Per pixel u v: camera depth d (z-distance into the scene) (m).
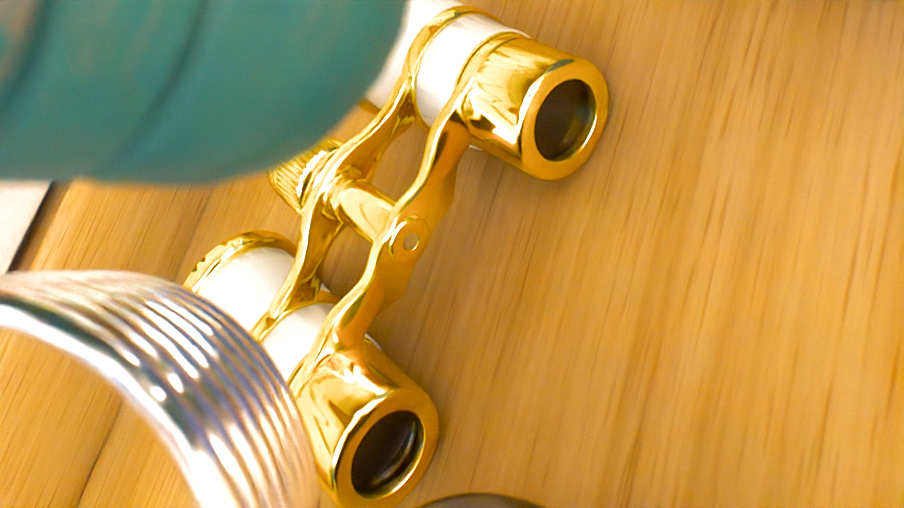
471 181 0.217
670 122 0.186
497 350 0.190
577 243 0.188
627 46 0.203
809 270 0.154
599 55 0.207
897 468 0.134
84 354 0.074
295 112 0.051
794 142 0.166
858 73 0.164
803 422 0.145
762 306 0.157
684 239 0.172
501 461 0.178
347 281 0.231
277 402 0.110
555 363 0.179
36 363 0.264
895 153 0.154
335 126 0.056
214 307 0.119
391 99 0.205
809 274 0.154
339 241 0.240
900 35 0.162
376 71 0.056
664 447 0.158
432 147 0.191
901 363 0.140
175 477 0.243
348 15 0.050
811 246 0.156
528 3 0.232
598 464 0.164
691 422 0.156
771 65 0.176
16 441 0.260
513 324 0.190
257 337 0.198
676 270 0.170
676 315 0.166
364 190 0.193
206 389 0.086
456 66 0.197
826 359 0.147
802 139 0.165
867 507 0.135
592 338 0.176
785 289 0.156
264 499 0.084
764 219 0.163
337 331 0.188
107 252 0.277
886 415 0.138
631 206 0.183
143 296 0.100
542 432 0.174
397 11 0.055
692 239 0.171
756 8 0.185
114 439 0.269
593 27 0.212
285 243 0.225
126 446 0.264
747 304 0.159
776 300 0.156
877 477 0.136
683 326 0.165
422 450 0.186
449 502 0.139
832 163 0.160
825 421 0.143
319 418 0.180
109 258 0.277
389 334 0.212
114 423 0.273
